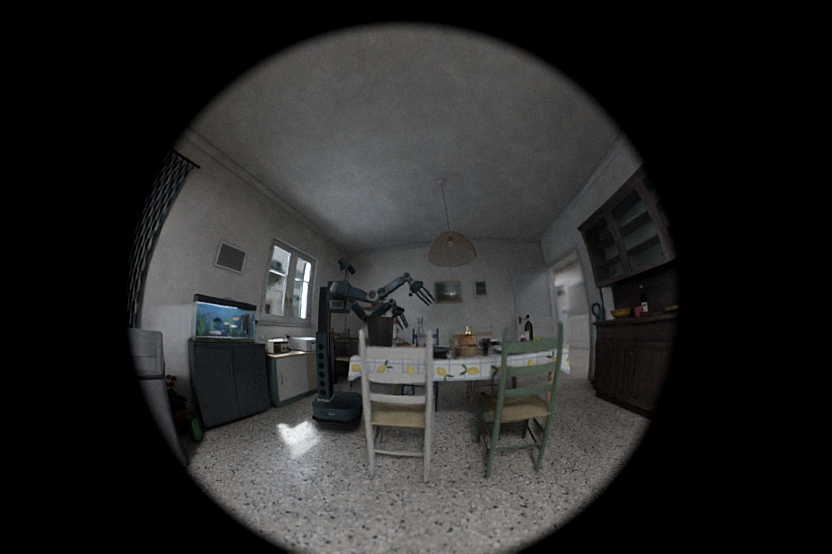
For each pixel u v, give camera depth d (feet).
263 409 3.639
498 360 2.948
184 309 2.292
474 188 5.843
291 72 1.121
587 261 4.876
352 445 3.175
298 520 0.814
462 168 4.882
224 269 3.702
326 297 4.522
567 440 1.971
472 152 4.101
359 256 12.266
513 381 4.888
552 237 7.469
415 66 1.538
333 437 3.398
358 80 1.832
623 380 1.949
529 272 8.720
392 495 1.704
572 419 2.603
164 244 1.520
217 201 2.985
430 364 2.409
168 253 1.693
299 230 7.345
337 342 8.291
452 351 4.422
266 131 2.503
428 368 2.409
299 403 5.037
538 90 1.338
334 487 1.728
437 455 2.837
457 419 4.459
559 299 15.790
